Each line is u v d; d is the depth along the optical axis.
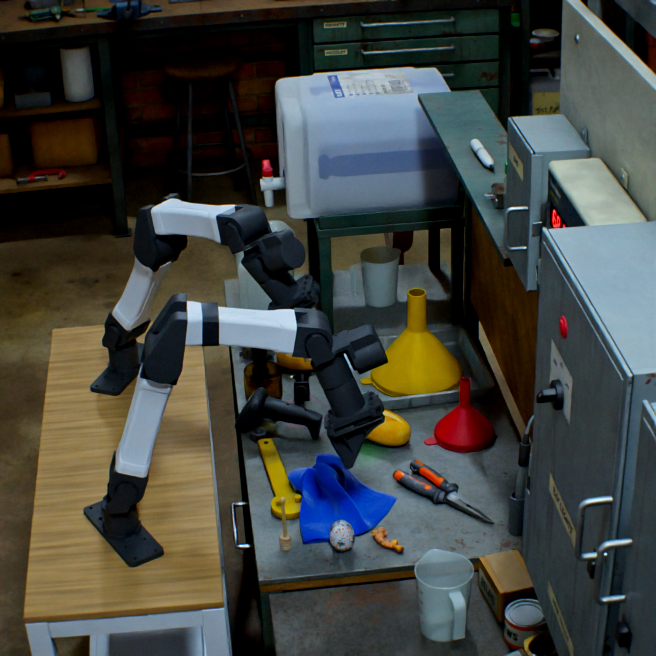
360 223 3.009
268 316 2.284
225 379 4.537
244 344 2.284
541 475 1.652
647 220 1.623
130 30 5.076
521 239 1.931
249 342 2.283
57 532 2.480
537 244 1.891
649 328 1.347
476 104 2.770
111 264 5.302
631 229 1.543
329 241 3.021
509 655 2.004
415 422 2.820
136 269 2.757
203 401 2.852
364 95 2.950
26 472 4.108
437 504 2.576
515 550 2.257
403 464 2.693
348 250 5.327
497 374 4.502
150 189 5.914
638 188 1.645
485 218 2.297
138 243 2.686
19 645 3.434
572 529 1.518
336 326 3.176
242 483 3.651
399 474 2.628
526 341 2.539
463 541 2.476
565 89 1.926
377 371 2.940
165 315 2.286
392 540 2.462
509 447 2.729
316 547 2.478
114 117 5.271
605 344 1.336
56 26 5.036
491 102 5.395
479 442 2.720
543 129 1.896
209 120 5.964
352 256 5.281
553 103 5.661
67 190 5.948
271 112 6.045
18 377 4.593
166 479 2.616
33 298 5.084
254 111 6.033
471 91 2.838
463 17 5.209
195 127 5.969
